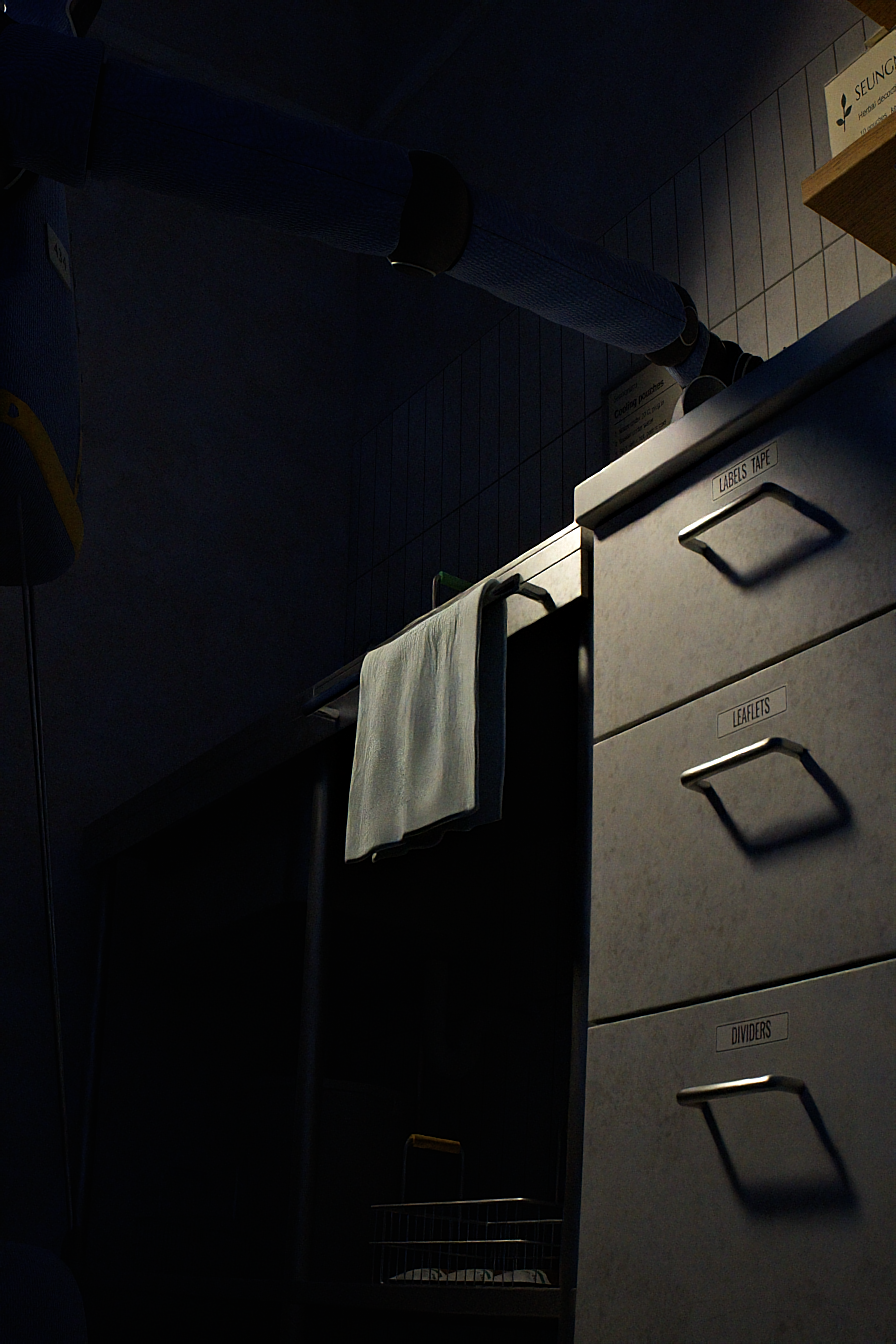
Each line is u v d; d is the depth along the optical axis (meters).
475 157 3.261
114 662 3.307
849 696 1.319
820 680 1.357
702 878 1.477
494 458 3.047
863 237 1.955
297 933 2.618
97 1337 3.053
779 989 1.353
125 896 3.229
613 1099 1.552
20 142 1.766
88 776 3.243
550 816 2.600
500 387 3.059
